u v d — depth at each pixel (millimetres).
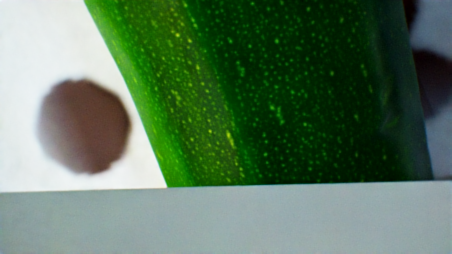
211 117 144
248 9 138
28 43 211
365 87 144
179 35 140
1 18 212
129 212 57
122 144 205
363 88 144
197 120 145
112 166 208
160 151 155
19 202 58
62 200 58
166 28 141
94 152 209
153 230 55
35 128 216
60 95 210
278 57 140
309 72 140
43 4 206
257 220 55
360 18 142
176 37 141
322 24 140
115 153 207
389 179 147
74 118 209
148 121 154
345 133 143
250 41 139
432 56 169
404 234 54
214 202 57
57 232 55
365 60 143
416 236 54
